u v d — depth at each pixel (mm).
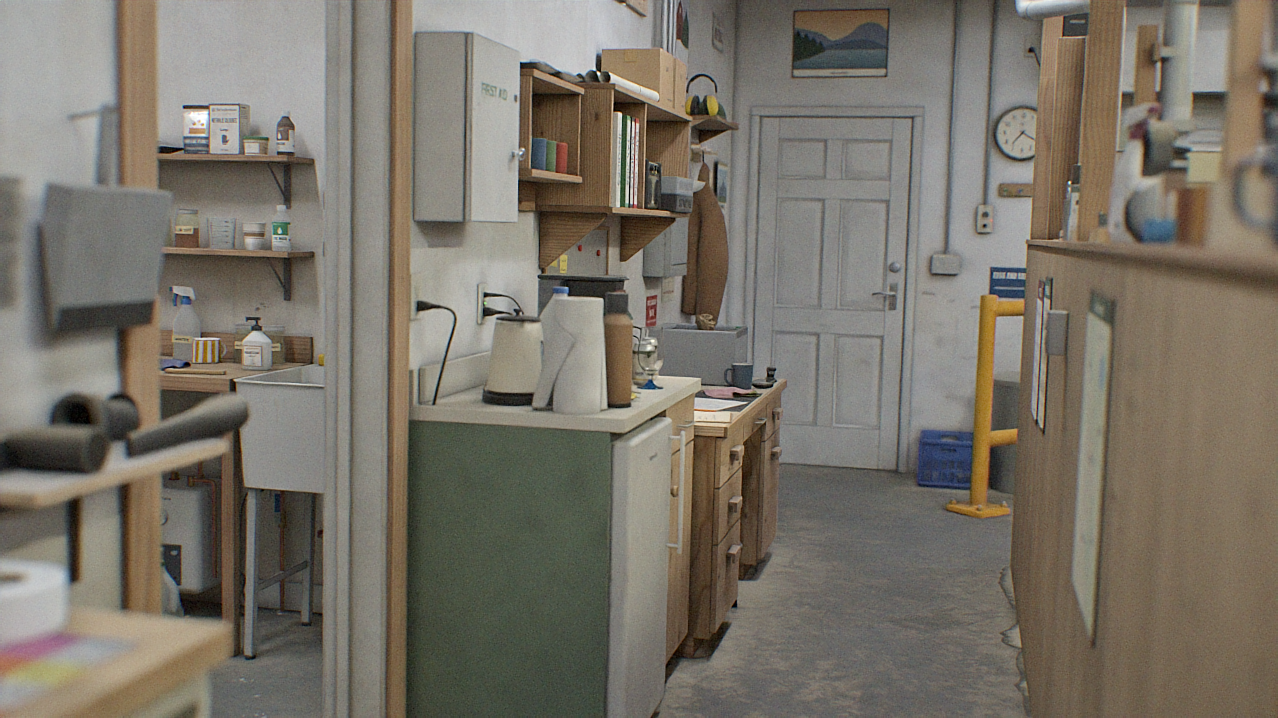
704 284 6523
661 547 3657
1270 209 1178
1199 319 1446
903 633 4601
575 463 3264
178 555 4468
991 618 4809
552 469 3280
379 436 3228
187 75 4608
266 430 4041
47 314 2020
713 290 6519
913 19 7493
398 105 3181
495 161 3459
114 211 2021
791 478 7444
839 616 4786
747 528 5209
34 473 1843
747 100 7750
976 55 7431
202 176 4629
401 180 3218
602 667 3294
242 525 4710
